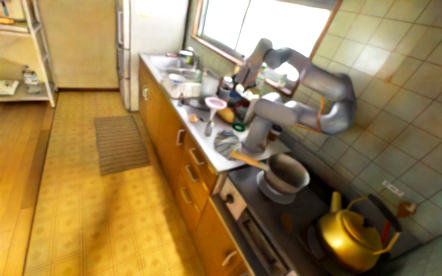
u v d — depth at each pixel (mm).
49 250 1020
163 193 1522
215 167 804
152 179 1607
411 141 643
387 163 709
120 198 1389
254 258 697
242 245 727
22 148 1515
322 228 578
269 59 709
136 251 1132
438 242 574
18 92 1896
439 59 565
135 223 1268
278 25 1142
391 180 703
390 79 633
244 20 1380
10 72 1989
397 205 695
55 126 1821
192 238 1181
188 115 1105
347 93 641
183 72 2052
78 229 1145
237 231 771
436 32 564
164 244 1206
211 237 937
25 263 948
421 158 626
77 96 2353
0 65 1913
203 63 1847
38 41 1954
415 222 655
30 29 1570
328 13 890
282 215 680
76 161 1553
